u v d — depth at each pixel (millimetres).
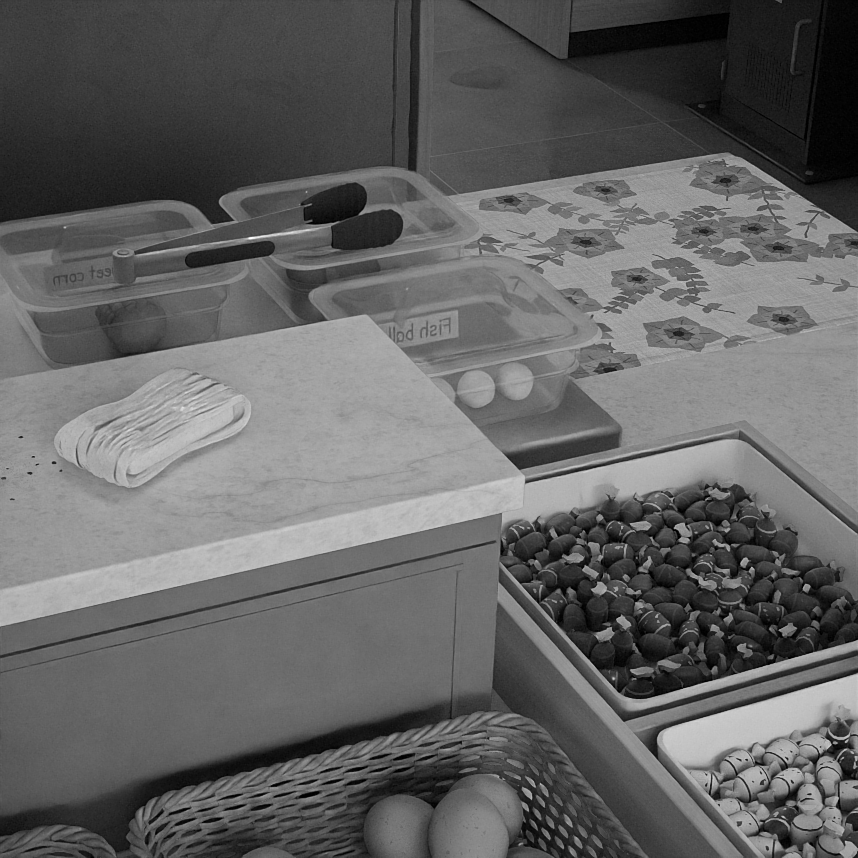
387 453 1145
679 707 1170
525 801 1165
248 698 1129
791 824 1115
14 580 1022
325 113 3047
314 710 1154
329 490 1108
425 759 1211
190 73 2920
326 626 1129
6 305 1603
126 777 1117
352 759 1144
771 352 1711
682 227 1930
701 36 4963
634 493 1420
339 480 1117
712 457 1439
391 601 1142
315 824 1137
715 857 1062
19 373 1505
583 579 1323
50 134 2869
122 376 1215
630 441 1571
